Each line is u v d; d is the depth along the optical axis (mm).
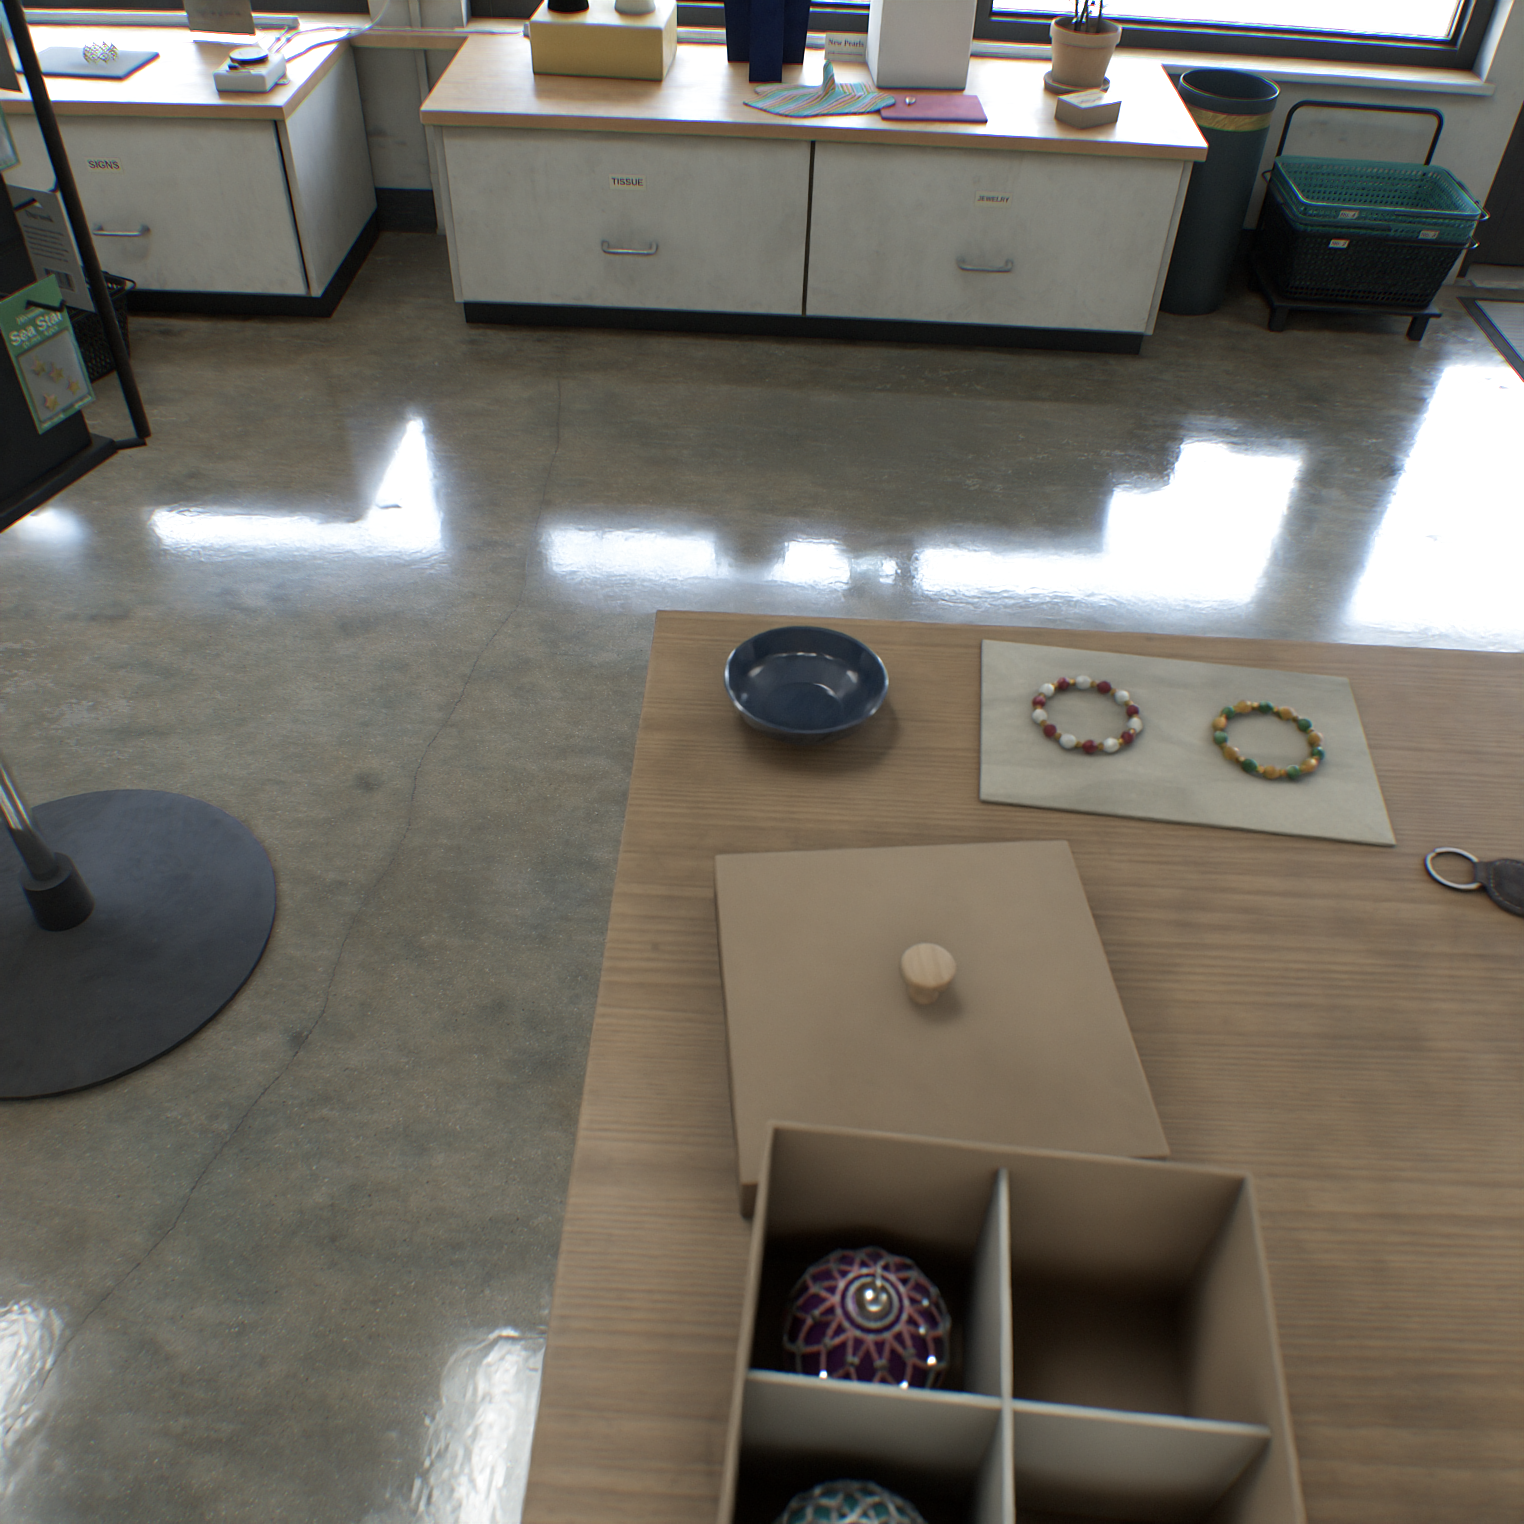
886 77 2591
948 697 851
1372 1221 601
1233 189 2773
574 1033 1565
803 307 2726
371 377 2651
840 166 2509
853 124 2456
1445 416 2687
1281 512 2408
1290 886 745
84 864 1679
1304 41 2862
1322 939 719
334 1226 1383
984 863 710
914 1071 617
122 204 2600
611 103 2498
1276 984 696
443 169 2554
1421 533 2376
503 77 2590
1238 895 739
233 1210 1392
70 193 1098
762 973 654
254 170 2548
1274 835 773
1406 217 2956
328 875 1724
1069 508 2392
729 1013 637
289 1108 1480
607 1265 577
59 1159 1425
